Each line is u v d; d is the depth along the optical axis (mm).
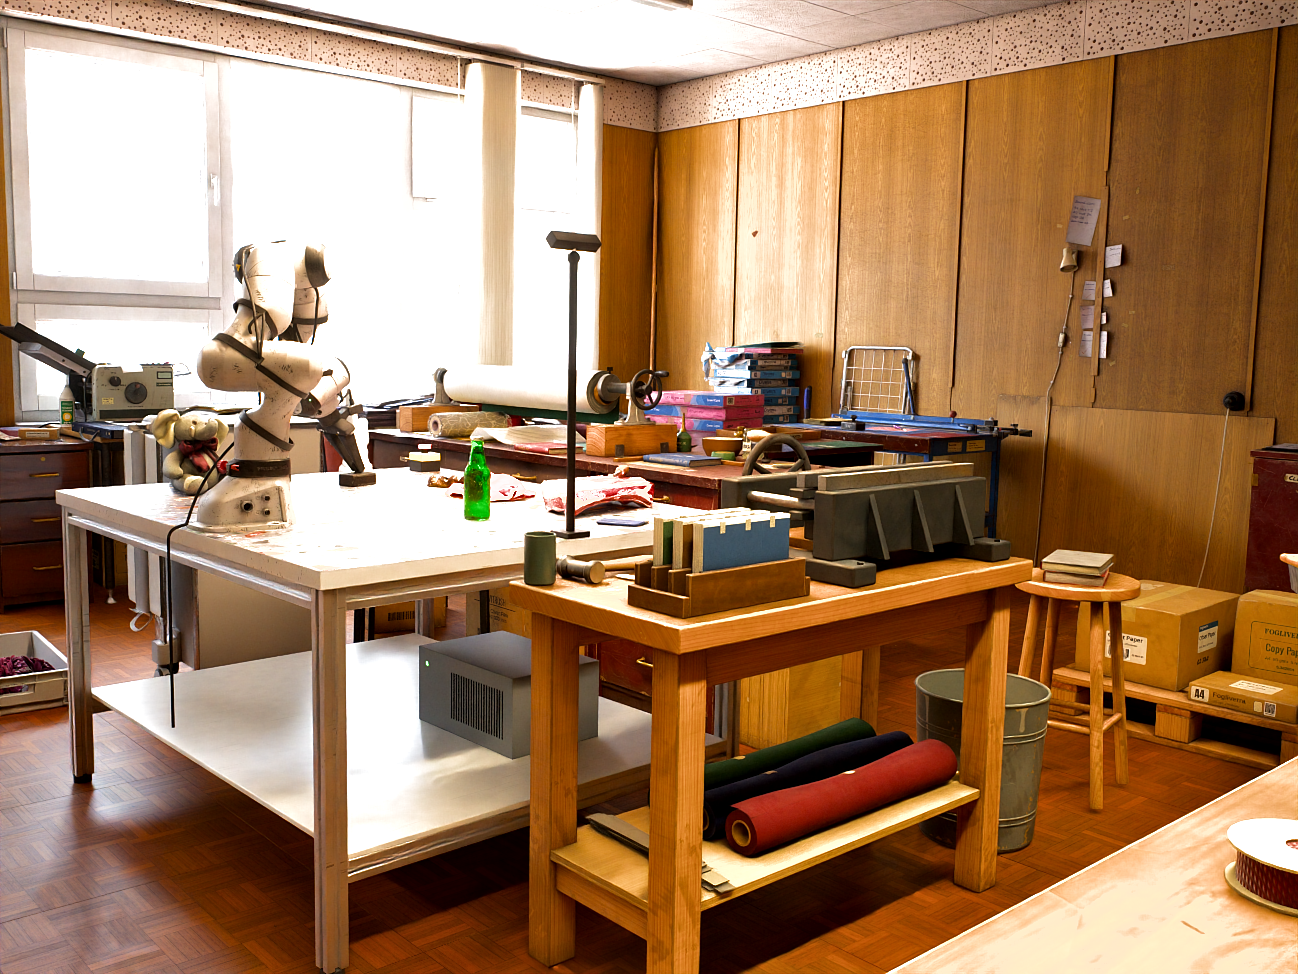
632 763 2701
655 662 1992
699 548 2001
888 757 2542
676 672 1955
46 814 2946
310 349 2562
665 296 8124
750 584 2057
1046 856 2819
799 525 2574
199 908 2481
